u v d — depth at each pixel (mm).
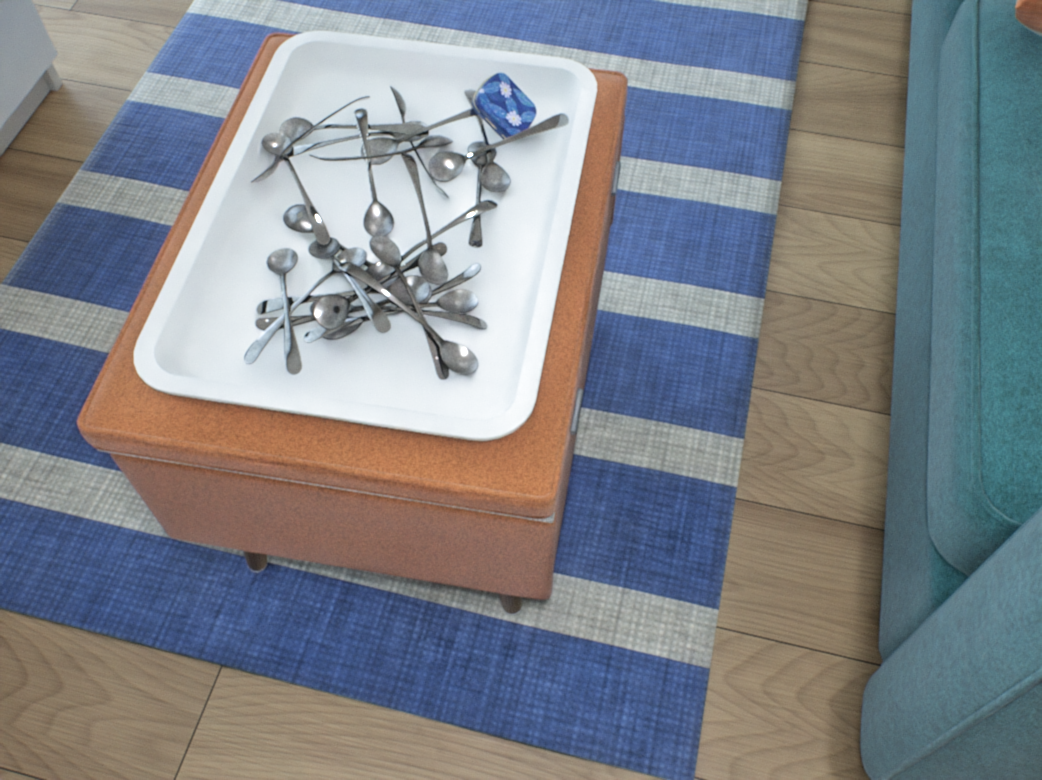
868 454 1180
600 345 1261
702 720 1002
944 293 843
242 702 1024
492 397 786
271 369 801
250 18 1615
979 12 994
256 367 802
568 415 784
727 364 1239
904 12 1632
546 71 970
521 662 1035
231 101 1509
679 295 1300
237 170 890
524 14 1624
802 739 1001
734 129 1468
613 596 1074
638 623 1057
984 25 977
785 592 1086
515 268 859
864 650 1051
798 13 1615
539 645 1045
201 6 1631
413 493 764
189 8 1629
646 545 1106
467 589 1081
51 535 1116
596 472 1160
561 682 1024
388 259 842
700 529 1117
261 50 1030
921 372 949
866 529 1127
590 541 1111
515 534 806
